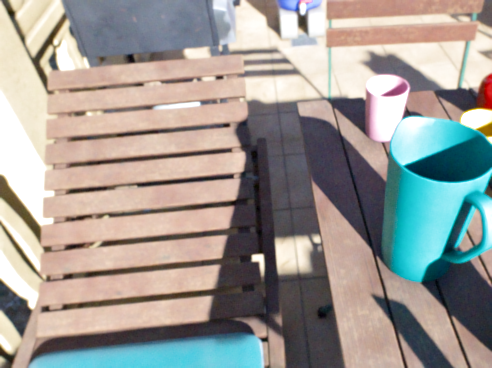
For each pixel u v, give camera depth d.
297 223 1.684
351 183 0.752
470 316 0.567
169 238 1.663
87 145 1.169
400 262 0.589
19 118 1.153
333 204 0.719
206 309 1.061
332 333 1.358
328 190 0.743
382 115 0.780
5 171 1.253
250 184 1.141
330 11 1.227
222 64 1.230
